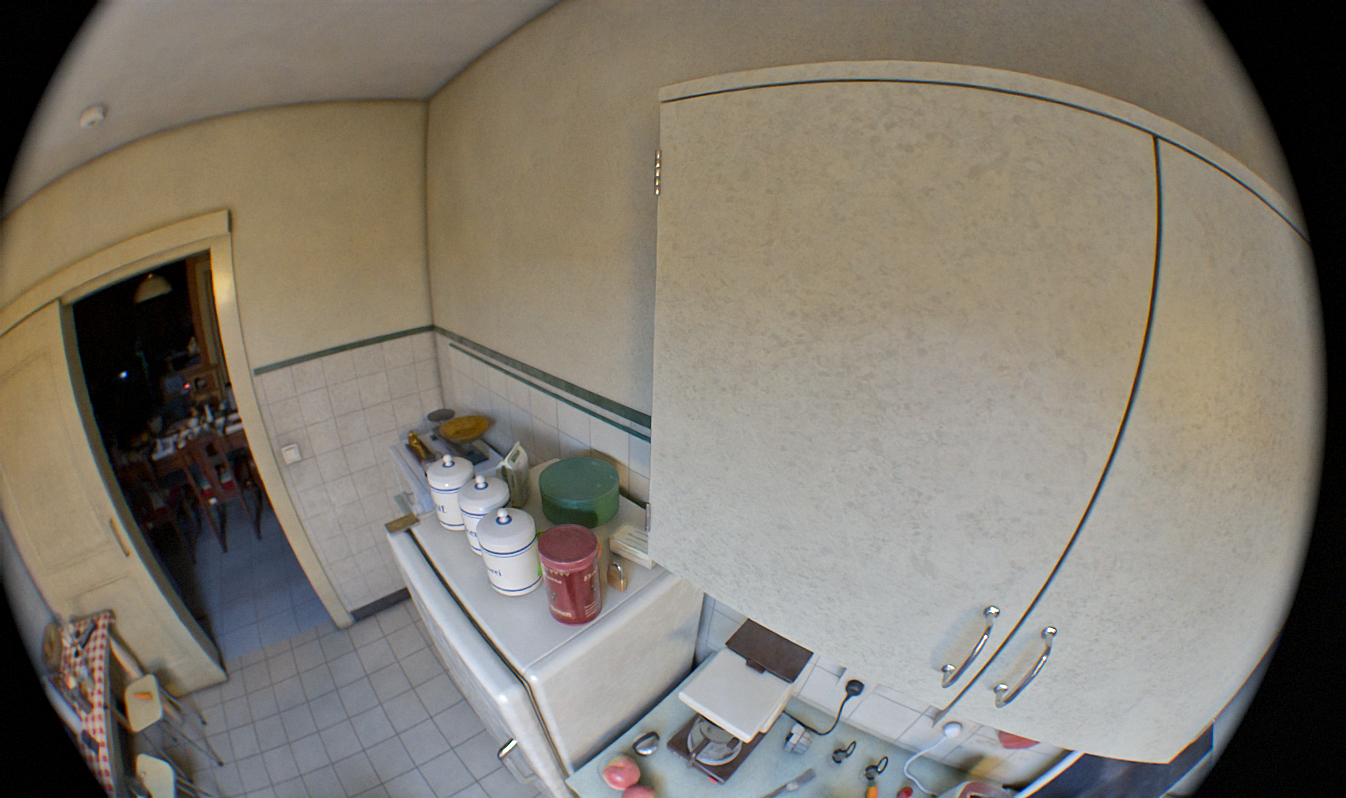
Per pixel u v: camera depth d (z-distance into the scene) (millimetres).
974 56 330
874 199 278
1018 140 183
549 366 1197
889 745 666
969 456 273
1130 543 165
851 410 341
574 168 921
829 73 263
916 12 354
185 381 3045
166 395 2819
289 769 804
